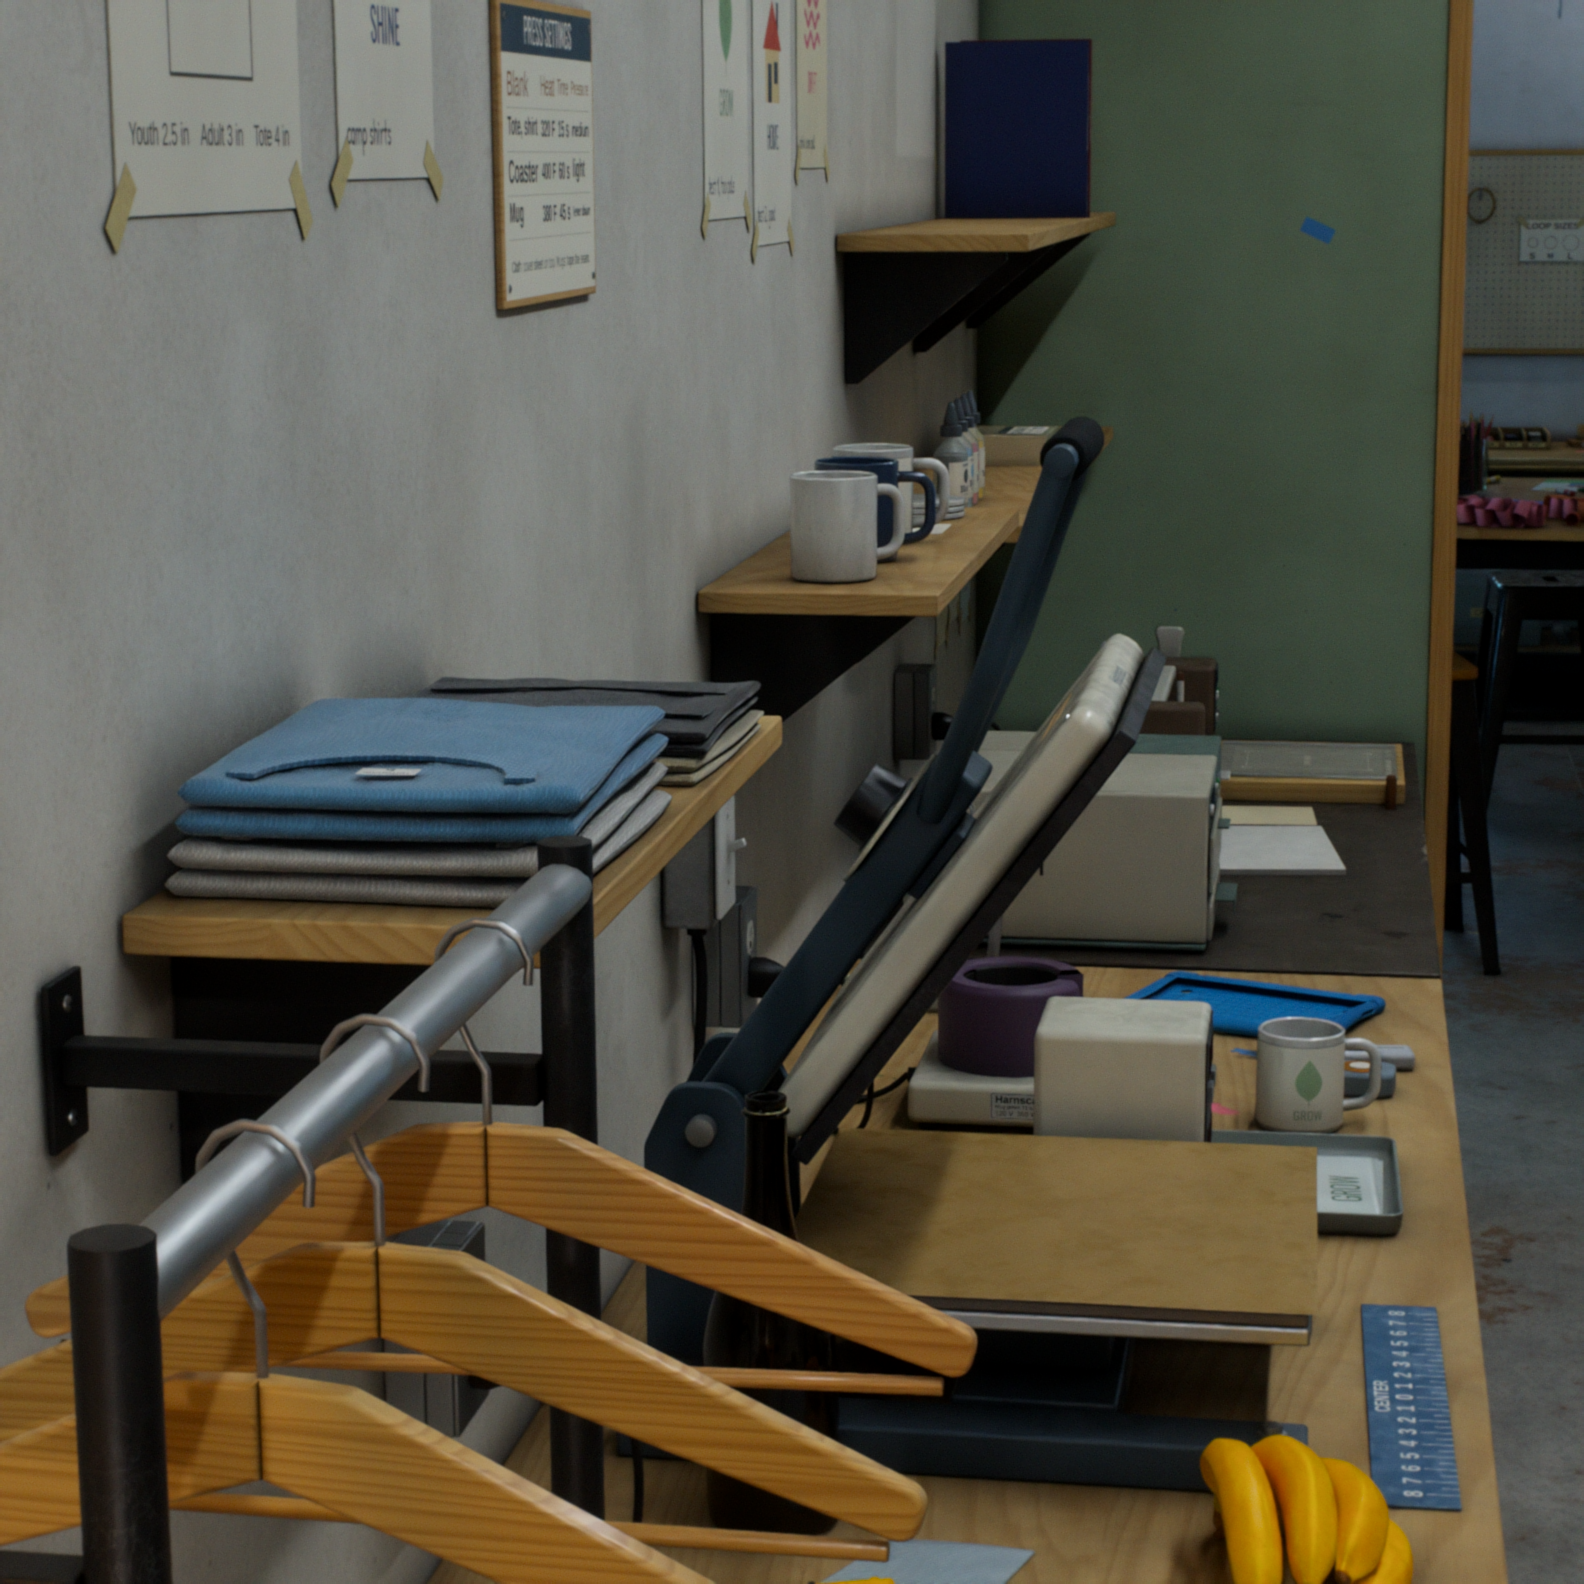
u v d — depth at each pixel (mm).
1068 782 2176
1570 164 10263
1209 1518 2213
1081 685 2350
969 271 3732
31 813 1453
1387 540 5095
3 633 1417
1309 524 5111
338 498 1886
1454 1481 2264
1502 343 10402
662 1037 2845
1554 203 10293
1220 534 5137
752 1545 1156
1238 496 5121
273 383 1766
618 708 1784
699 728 1877
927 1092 3084
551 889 1378
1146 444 5130
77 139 1485
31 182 1435
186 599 1641
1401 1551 2087
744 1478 1149
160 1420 913
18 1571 925
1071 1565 2141
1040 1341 2374
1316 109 4990
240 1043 1478
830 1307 1299
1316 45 4972
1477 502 7195
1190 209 5050
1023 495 4040
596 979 2582
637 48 2644
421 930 1533
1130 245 5076
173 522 1620
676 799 1828
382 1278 1160
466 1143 1306
